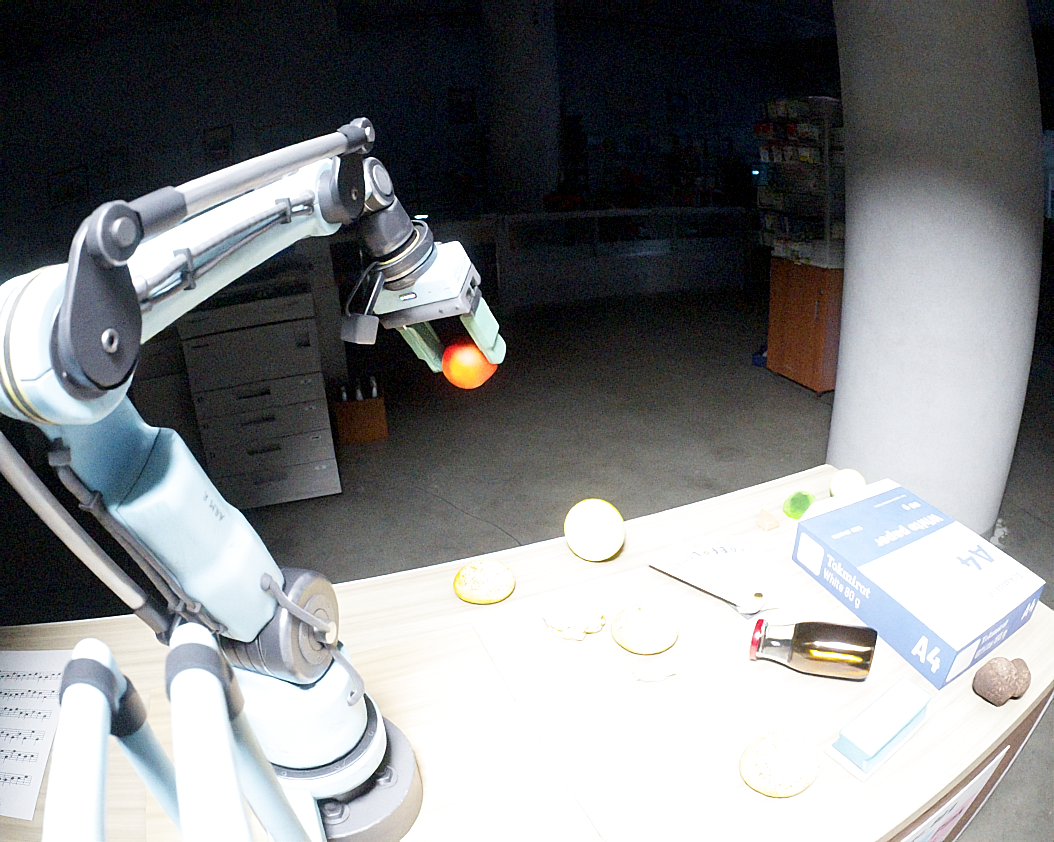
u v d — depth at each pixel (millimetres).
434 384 4413
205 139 7284
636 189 6308
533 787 493
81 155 6690
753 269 6913
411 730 562
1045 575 1829
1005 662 472
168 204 227
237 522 339
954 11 1373
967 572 615
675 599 751
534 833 445
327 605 412
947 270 1741
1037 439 2940
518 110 7062
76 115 6453
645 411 3752
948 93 1516
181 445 297
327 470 2869
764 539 853
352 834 401
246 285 2574
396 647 680
